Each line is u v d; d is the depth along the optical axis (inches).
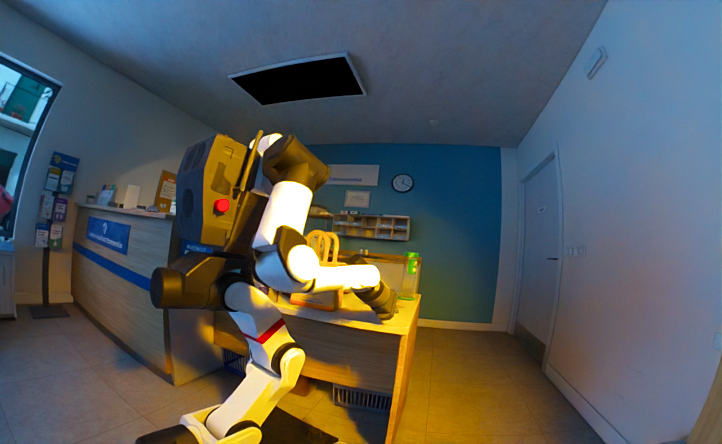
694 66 17.07
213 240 20.92
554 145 74.44
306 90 85.98
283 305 34.38
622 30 30.36
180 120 99.04
